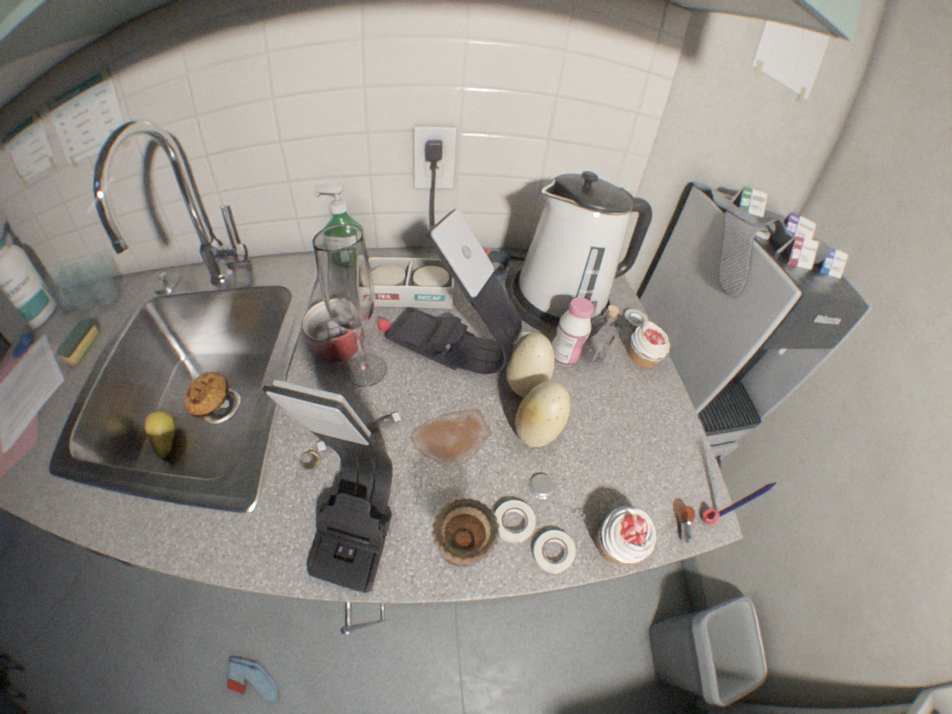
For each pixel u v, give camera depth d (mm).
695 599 981
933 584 207
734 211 478
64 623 584
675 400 493
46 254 480
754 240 455
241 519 335
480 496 387
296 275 609
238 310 615
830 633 422
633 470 417
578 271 477
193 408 579
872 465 443
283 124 456
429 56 408
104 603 728
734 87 426
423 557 338
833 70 331
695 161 559
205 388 610
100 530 276
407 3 339
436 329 521
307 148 498
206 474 516
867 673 264
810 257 419
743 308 483
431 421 445
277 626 885
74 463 318
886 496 391
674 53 390
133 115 354
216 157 470
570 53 410
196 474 512
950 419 259
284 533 335
